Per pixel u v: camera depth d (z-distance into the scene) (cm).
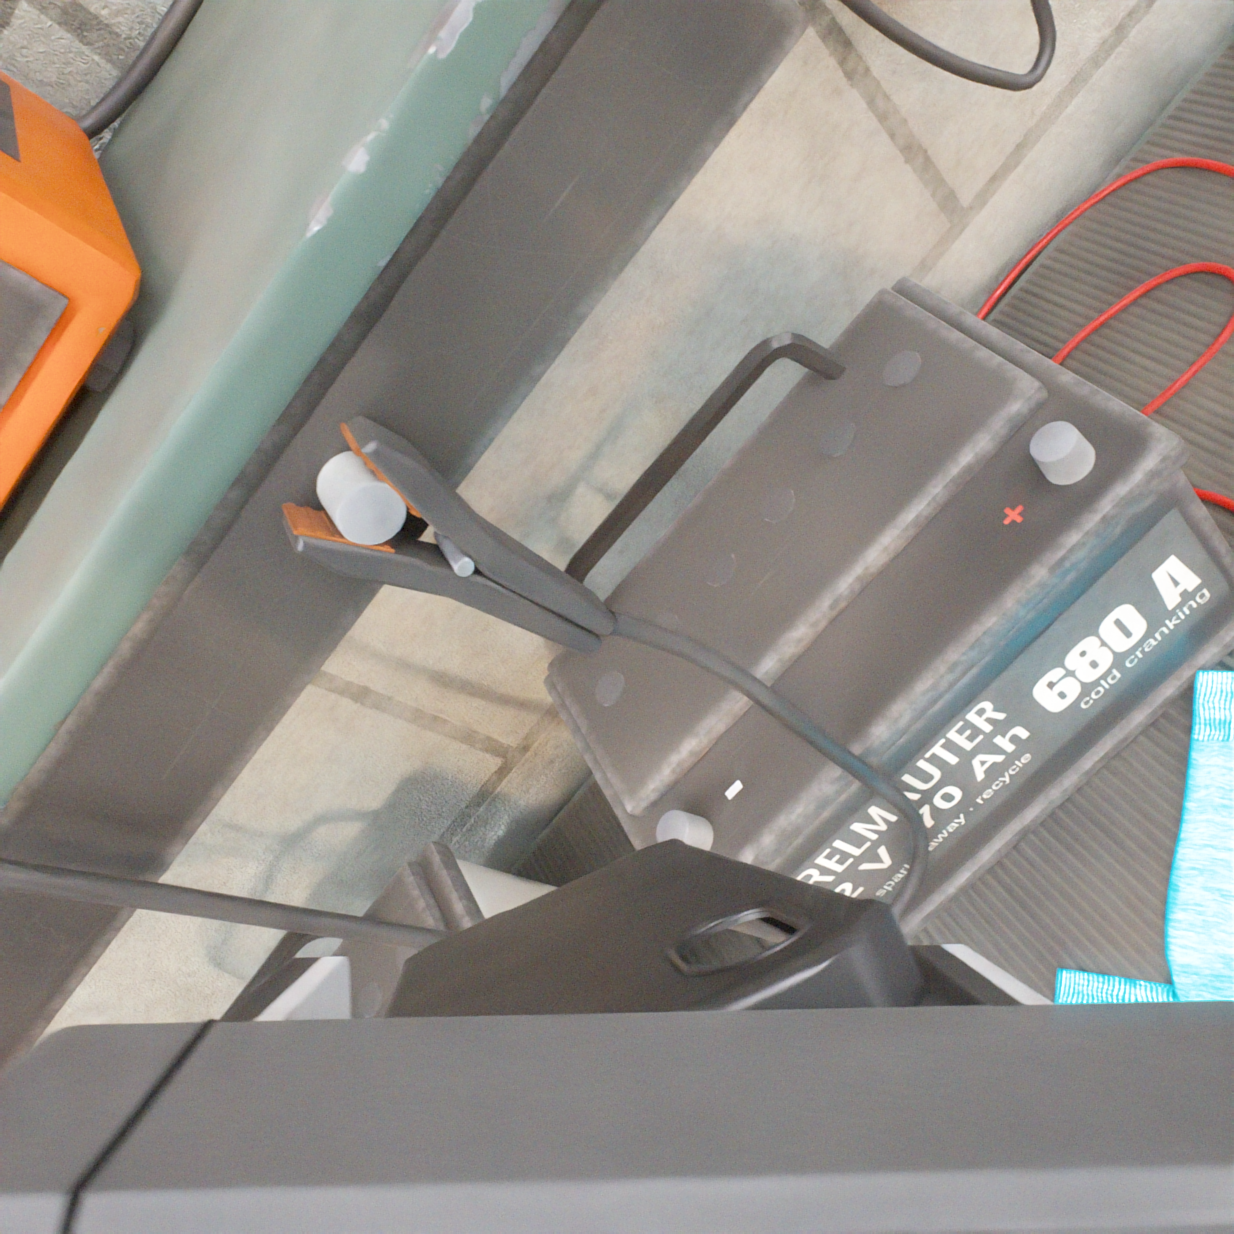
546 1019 7.7
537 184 24.8
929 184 61.2
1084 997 48.1
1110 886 49.4
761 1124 6.2
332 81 24.8
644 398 61.1
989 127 60.8
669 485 65.6
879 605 44.0
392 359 25.7
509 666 68.4
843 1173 5.7
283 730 63.4
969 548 42.1
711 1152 5.9
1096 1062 6.9
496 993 16.8
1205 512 42.3
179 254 28.2
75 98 41.5
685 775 47.6
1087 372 60.1
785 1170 5.7
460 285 25.4
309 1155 5.9
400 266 24.5
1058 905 50.6
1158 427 38.7
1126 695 48.7
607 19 23.4
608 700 50.8
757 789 44.7
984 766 47.3
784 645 45.1
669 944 15.0
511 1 21.6
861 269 62.6
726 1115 6.3
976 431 42.4
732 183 55.8
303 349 23.8
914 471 43.8
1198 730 49.0
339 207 22.5
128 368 27.5
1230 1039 7.2
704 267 57.9
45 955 31.6
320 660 29.8
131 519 24.3
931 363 45.3
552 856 74.6
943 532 43.2
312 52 26.8
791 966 11.9
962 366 44.1
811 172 57.4
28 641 25.0
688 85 25.0
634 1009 12.6
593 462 62.1
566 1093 6.6
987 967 12.8
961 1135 6.0
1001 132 61.4
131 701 28.0
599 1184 5.6
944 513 43.5
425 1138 6.1
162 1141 6.1
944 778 46.6
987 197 63.6
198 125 32.2
